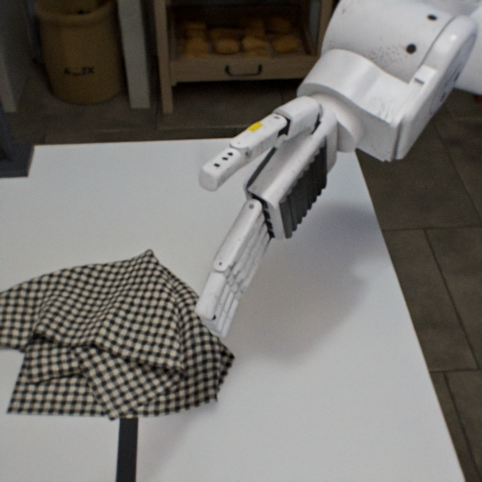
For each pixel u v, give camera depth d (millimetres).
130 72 2285
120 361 630
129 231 775
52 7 2343
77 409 603
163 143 901
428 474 562
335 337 666
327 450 577
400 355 650
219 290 446
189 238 767
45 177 846
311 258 745
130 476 559
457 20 486
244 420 598
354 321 681
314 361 645
